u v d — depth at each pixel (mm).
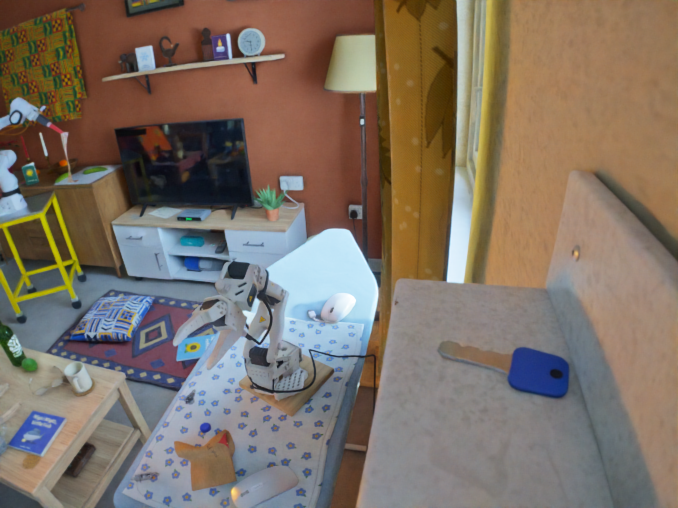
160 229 2636
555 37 199
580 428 117
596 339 122
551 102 214
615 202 125
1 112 2878
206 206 2790
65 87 2558
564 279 159
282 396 797
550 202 218
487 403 131
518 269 288
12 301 2408
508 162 338
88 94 2647
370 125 2395
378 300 2105
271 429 755
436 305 181
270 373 740
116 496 622
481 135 509
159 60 2427
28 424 1237
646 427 84
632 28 113
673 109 94
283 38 2224
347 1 2048
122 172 2801
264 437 739
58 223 2757
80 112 2637
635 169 120
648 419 84
